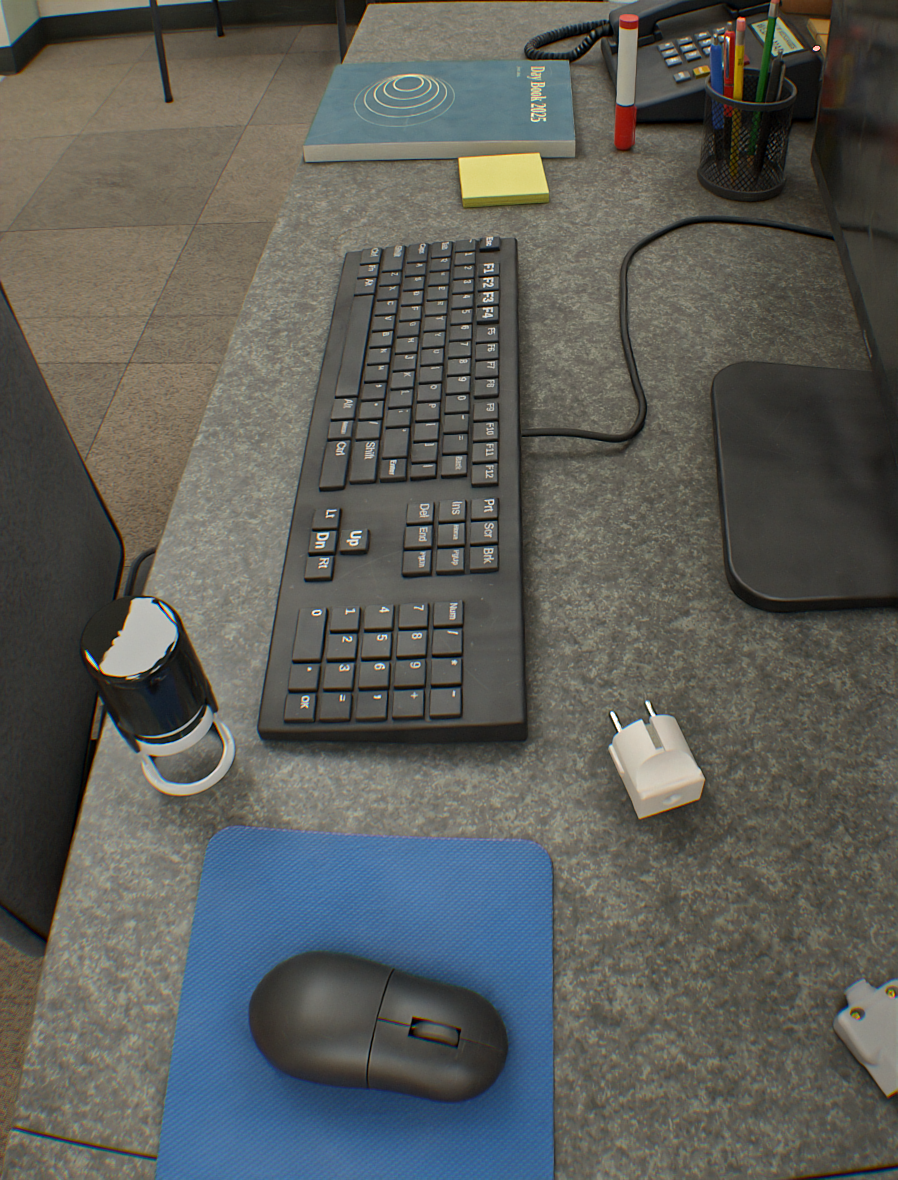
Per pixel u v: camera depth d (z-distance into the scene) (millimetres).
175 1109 363
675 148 1021
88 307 2061
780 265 865
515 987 421
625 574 614
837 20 696
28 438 764
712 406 716
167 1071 379
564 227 904
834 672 560
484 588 577
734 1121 373
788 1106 377
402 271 819
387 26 1272
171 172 2498
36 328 2006
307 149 986
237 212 2343
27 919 617
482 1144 363
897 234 553
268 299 820
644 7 1131
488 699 521
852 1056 394
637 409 726
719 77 903
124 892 447
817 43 1246
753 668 563
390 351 739
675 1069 393
